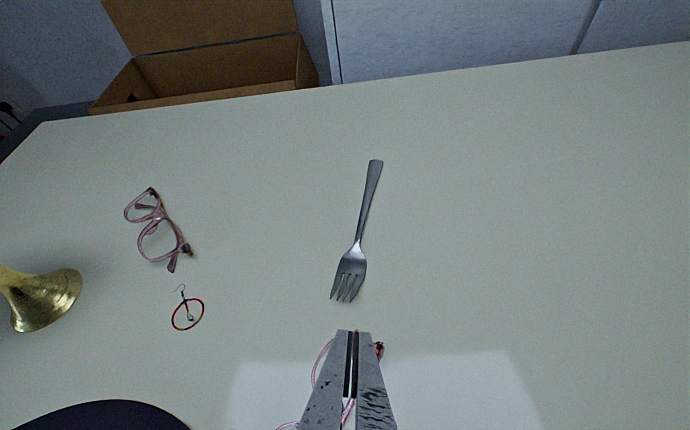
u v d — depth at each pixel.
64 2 1.013
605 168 0.345
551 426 0.210
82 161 0.470
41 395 0.261
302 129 0.457
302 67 0.990
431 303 0.272
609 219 0.304
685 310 0.245
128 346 0.279
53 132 0.535
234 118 0.497
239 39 1.106
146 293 0.311
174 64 1.157
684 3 0.546
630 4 0.542
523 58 0.608
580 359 0.232
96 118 0.548
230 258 0.326
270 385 0.245
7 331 0.302
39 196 0.429
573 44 0.615
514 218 0.317
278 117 0.484
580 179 0.339
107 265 0.339
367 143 0.419
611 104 0.412
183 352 0.270
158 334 0.283
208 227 0.357
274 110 0.498
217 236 0.347
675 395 0.212
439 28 0.555
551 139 0.383
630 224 0.298
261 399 0.240
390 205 0.347
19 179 0.459
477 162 0.373
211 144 0.459
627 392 0.216
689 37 0.594
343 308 0.278
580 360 0.232
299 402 0.236
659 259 0.273
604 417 0.209
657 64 0.457
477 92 0.465
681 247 0.278
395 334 0.259
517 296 0.267
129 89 1.098
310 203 0.362
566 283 0.269
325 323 0.271
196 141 0.468
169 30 1.075
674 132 0.367
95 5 1.024
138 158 0.458
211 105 0.531
